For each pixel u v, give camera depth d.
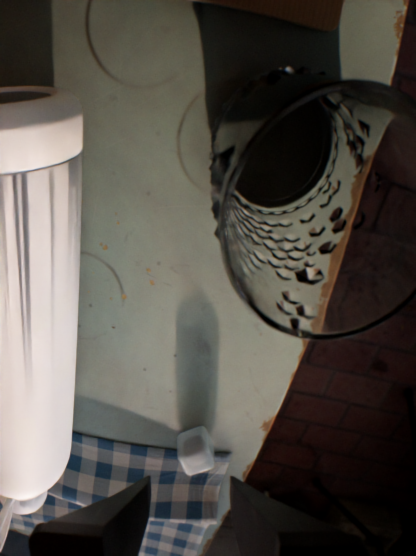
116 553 0.144
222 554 1.427
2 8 0.184
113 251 0.243
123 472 0.346
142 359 0.280
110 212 0.230
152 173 0.207
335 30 0.133
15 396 0.230
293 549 0.099
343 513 1.121
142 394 0.298
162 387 0.287
